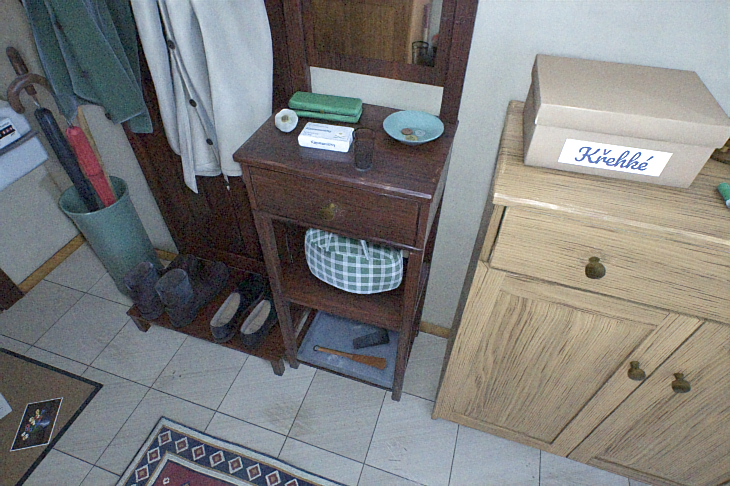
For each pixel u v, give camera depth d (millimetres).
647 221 622
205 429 1320
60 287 1702
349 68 937
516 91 896
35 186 1628
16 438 1278
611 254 683
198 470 1228
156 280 1412
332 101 929
